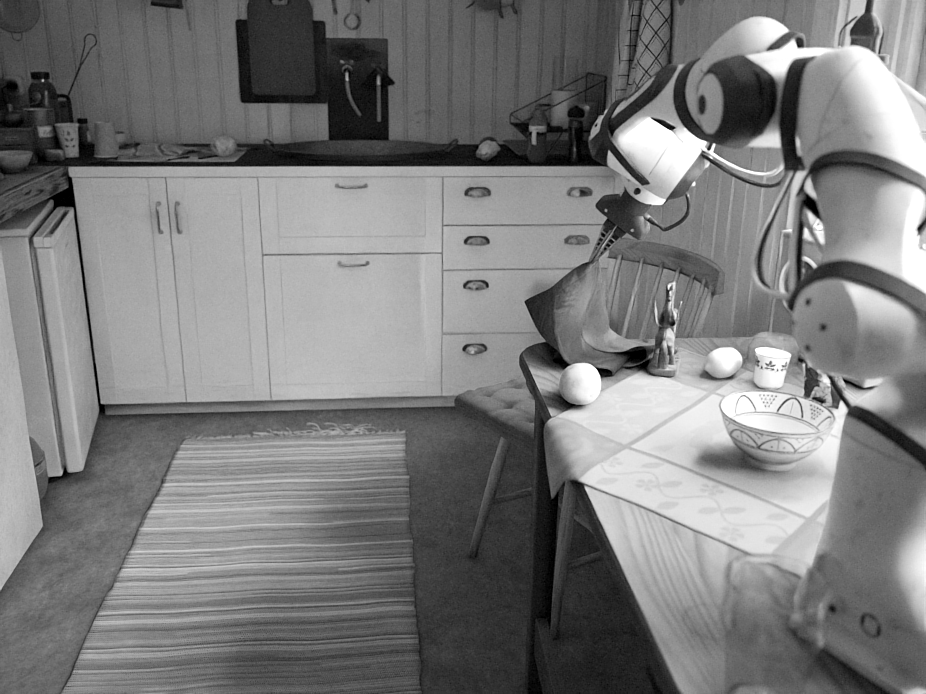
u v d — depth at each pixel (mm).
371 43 3498
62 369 2688
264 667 2010
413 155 3215
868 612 897
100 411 3337
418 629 2152
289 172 3031
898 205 852
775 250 2012
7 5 3244
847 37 1700
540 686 1925
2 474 2292
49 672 1993
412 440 3137
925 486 871
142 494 2752
